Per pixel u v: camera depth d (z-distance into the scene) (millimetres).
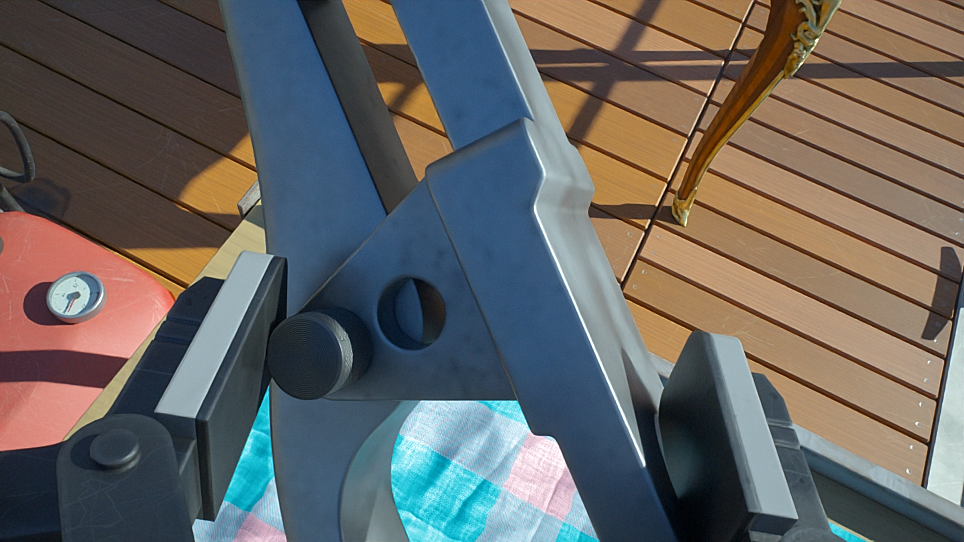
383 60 1747
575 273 117
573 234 131
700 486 111
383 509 155
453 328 121
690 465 117
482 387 120
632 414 113
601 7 1907
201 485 100
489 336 119
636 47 1851
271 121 137
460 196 112
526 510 399
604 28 1872
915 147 1781
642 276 1534
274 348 118
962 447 1422
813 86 1845
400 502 395
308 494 140
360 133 135
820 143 1758
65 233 784
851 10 1995
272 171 138
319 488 139
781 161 1720
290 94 135
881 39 1951
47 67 1652
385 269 124
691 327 1492
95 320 713
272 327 121
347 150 133
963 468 1402
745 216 1635
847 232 1646
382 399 126
